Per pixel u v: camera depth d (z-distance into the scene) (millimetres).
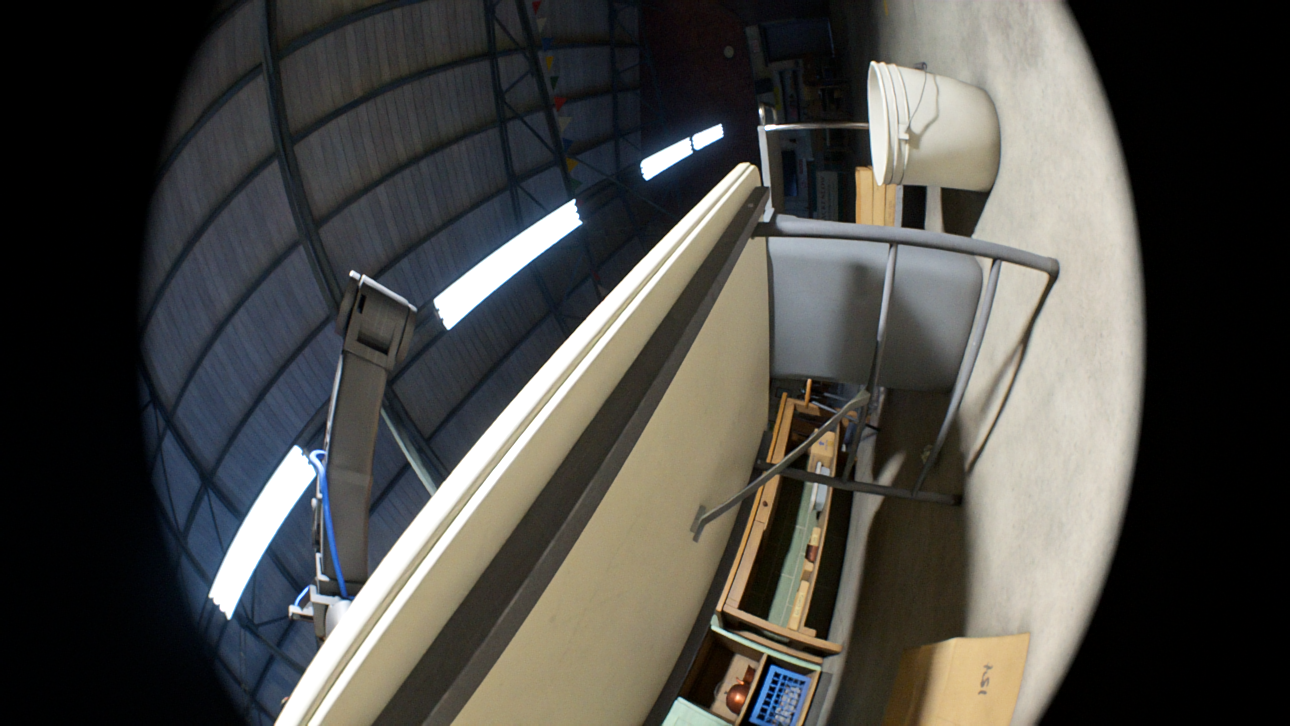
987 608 204
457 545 145
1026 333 272
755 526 1867
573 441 225
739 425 647
